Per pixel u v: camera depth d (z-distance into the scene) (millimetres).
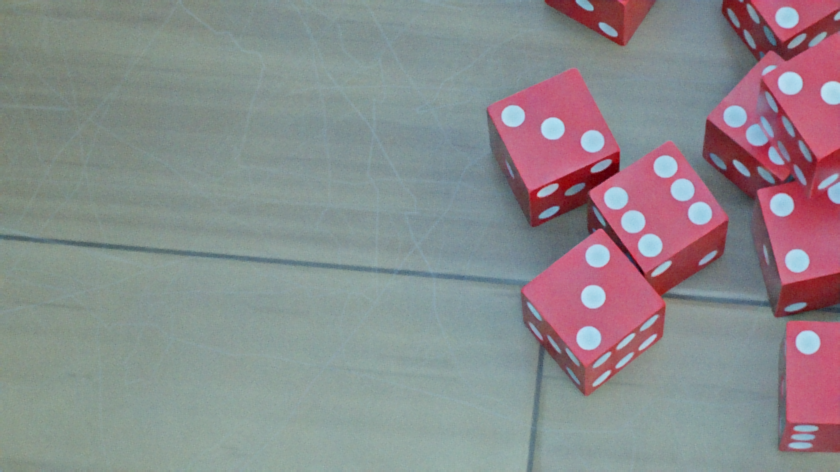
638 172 412
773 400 415
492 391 420
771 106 401
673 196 410
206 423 422
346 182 437
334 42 448
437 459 416
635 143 435
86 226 438
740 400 416
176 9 453
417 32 447
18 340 430
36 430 424
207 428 421
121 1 455
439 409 419
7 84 450
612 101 439
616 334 402
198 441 420
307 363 424
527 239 430
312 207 436
